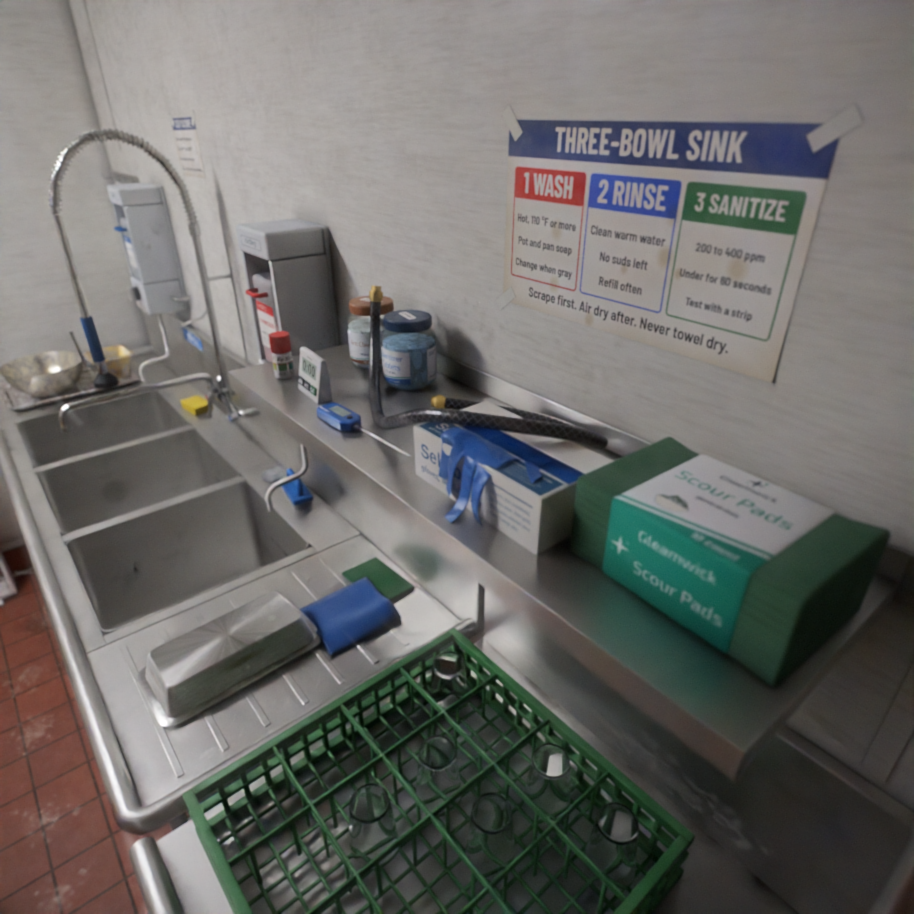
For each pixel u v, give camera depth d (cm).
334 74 108.9
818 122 54.5
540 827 92.2
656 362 75.5
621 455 84.1
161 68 171.8
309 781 97.3
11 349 250.3
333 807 88.5
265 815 93.9
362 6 97.4
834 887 76.3
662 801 95.6
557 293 84.4
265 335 137.4
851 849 72.6
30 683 227.4
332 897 75.4
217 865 78.2
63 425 166.5
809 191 56.7
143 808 92.7
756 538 52.3
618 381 81.0
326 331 135.8
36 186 235.8
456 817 93.5
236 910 73.8
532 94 77.4
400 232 108.3
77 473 193.7
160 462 209.2
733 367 67.7
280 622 121.3
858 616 57.0
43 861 172.9
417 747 103.9
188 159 177.3
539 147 79.0
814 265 58.4
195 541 178.8
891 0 48.2
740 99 58.9
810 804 75.2
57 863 172.4
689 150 64.1
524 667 116.8
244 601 136.4
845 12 50.7
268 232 120.2
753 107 58.2
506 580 62.1
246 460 192.0
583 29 69.2
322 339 135.9
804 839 77.6
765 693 49.4
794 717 76.0
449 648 115.6
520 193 83.9
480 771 94.8
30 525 156.7
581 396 87.0
